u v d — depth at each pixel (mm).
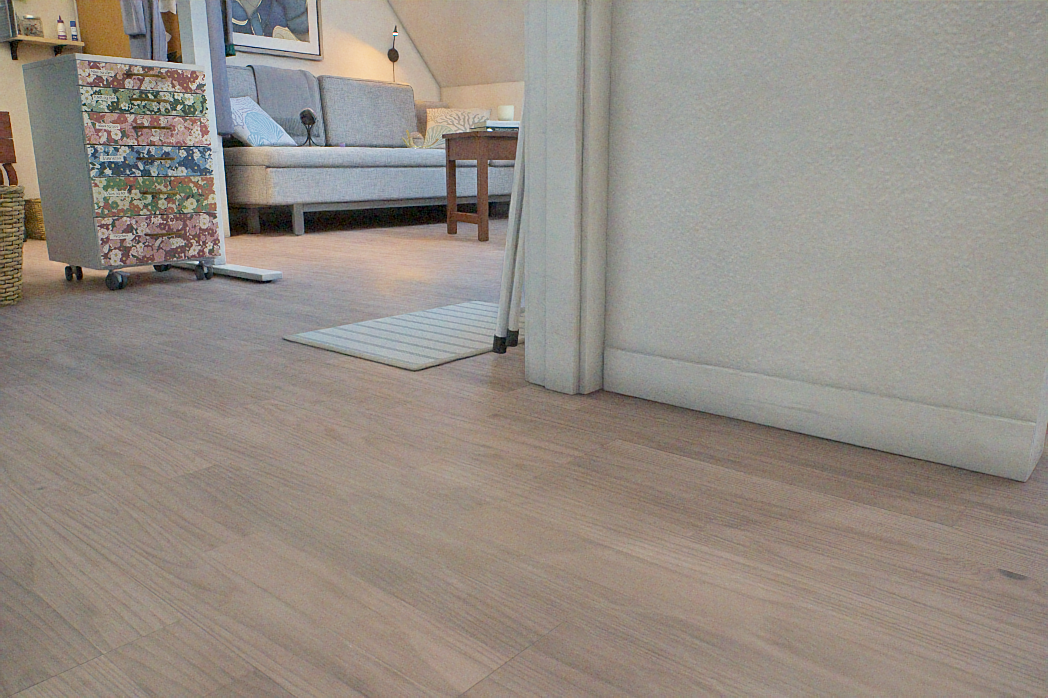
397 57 5425
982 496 867
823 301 1029
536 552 742
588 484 899
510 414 1149
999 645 599
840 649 594
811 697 541
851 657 584
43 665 574
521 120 1335
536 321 1280
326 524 799
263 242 3636
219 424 1104
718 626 623
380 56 5342
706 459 975
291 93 4481
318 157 3941
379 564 719
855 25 945
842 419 1028
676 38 1096
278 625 624
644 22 1123
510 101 5385
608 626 623
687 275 1150
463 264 2851
